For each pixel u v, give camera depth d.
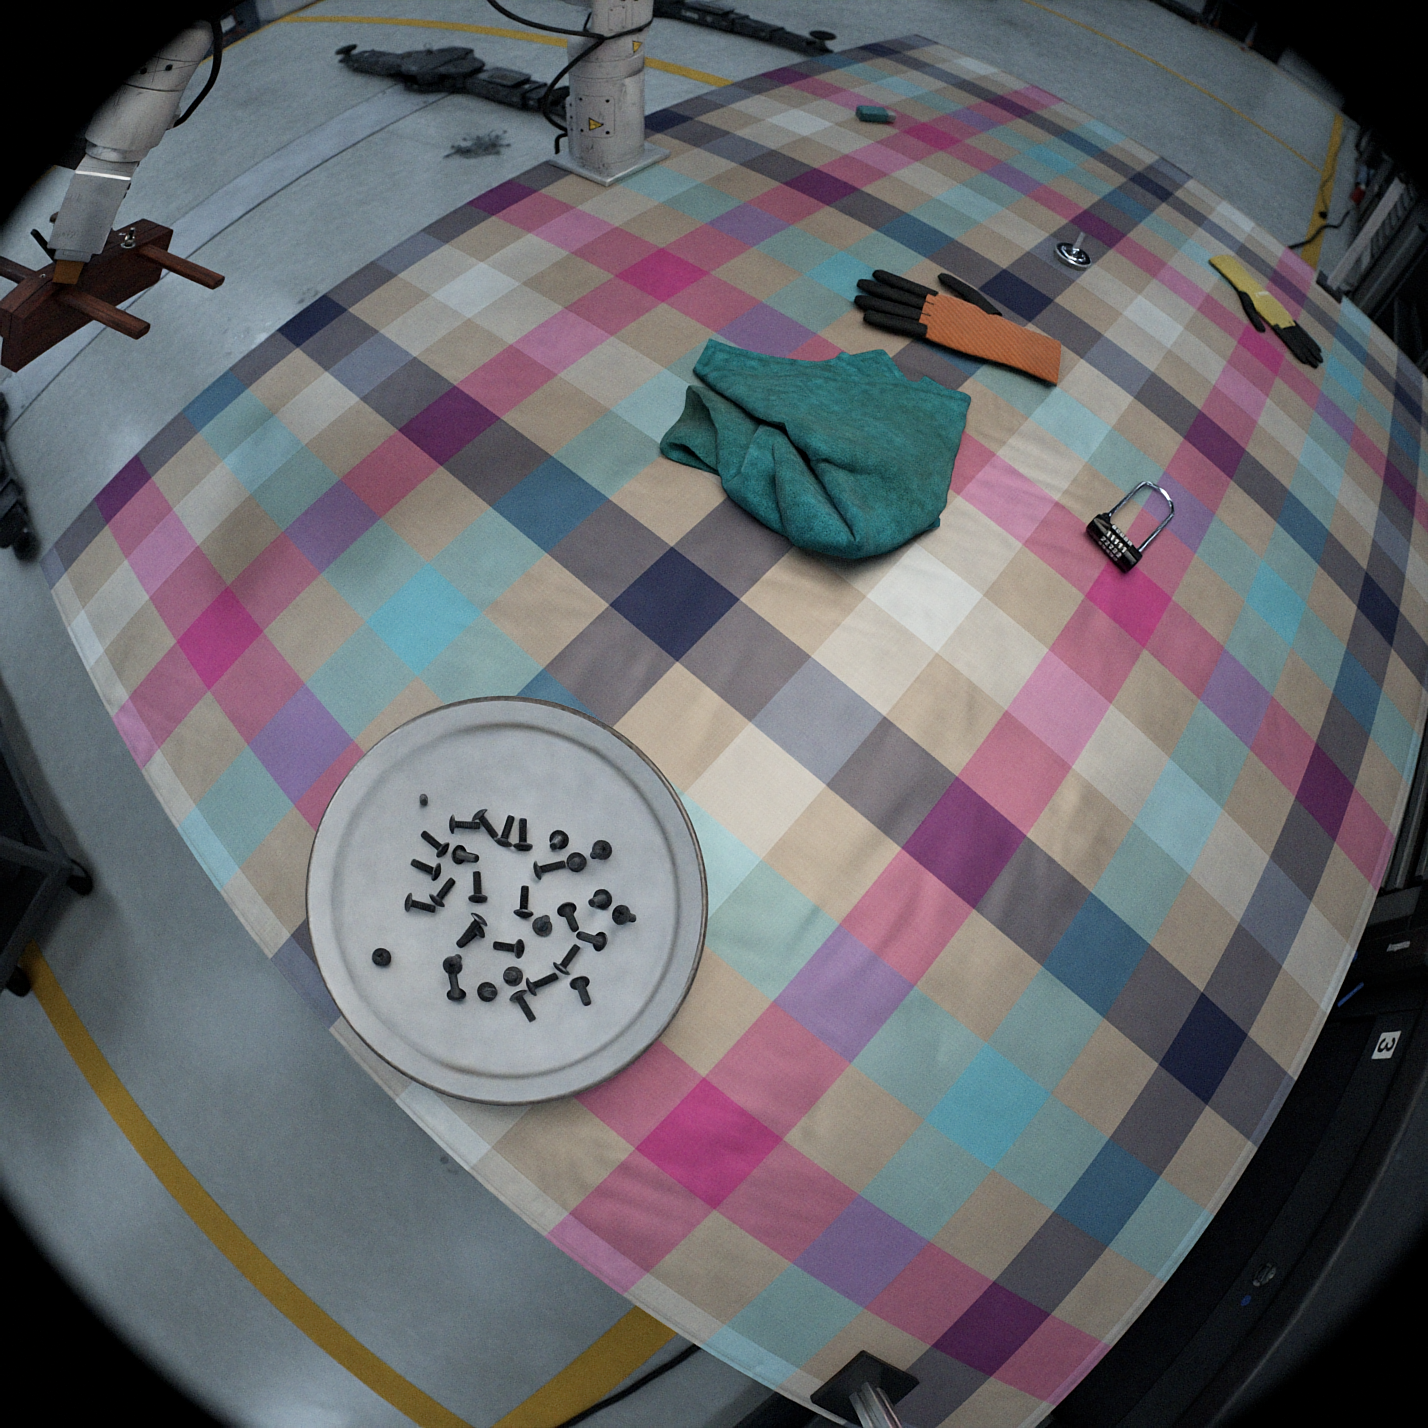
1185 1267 0.555
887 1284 0.459
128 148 0.312
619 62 0.666
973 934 0.553
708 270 0.766
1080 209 0.889
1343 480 0.755
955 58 1.081
